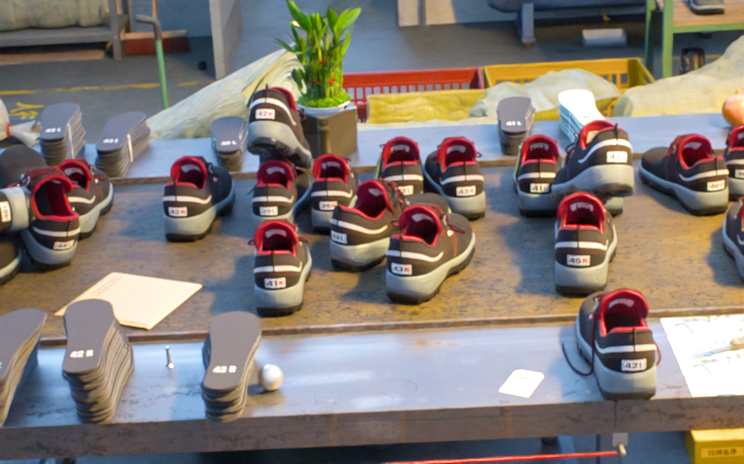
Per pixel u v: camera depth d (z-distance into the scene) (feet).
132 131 11.464
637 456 11.738
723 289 8.758
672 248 9.357
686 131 11.413
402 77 18.648
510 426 7.670
